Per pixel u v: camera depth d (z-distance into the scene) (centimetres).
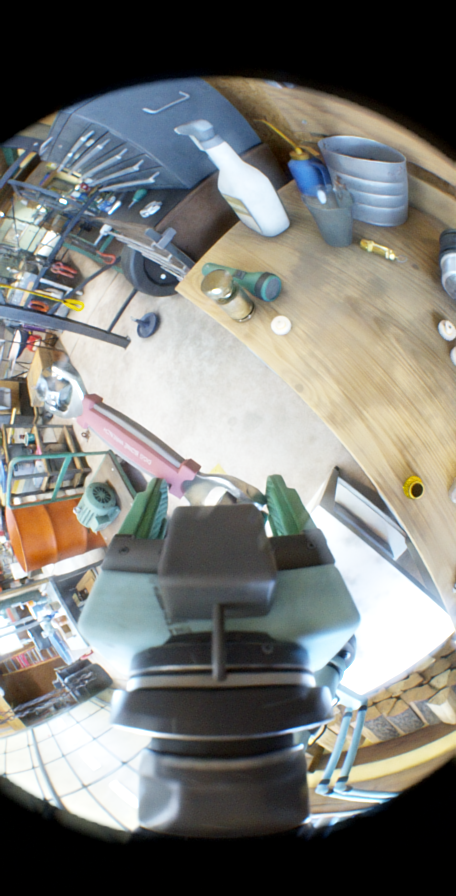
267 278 29.6
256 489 17.9
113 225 58.7
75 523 169.3
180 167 24.5
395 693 42.9
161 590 5.5
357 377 29.1
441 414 22.7
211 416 141.3
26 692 247.7
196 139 11.1
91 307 213.5
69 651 179.3
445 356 21.1
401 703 35.2
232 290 30.6
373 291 25.5
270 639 5.4
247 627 5.8
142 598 6.8
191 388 147.4
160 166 23.4
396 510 27.2
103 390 197.4
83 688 230.5
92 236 235.3
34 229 437.8
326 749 49.0
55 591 119.2
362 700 25.8
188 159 22.6
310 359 32.4
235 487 16.8
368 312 26.7
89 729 141.4
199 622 6.1
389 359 26.2
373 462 28.9
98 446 204.5
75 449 213.3
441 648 44.2
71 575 137.2
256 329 36.3
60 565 296.0
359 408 29.4
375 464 28.8
